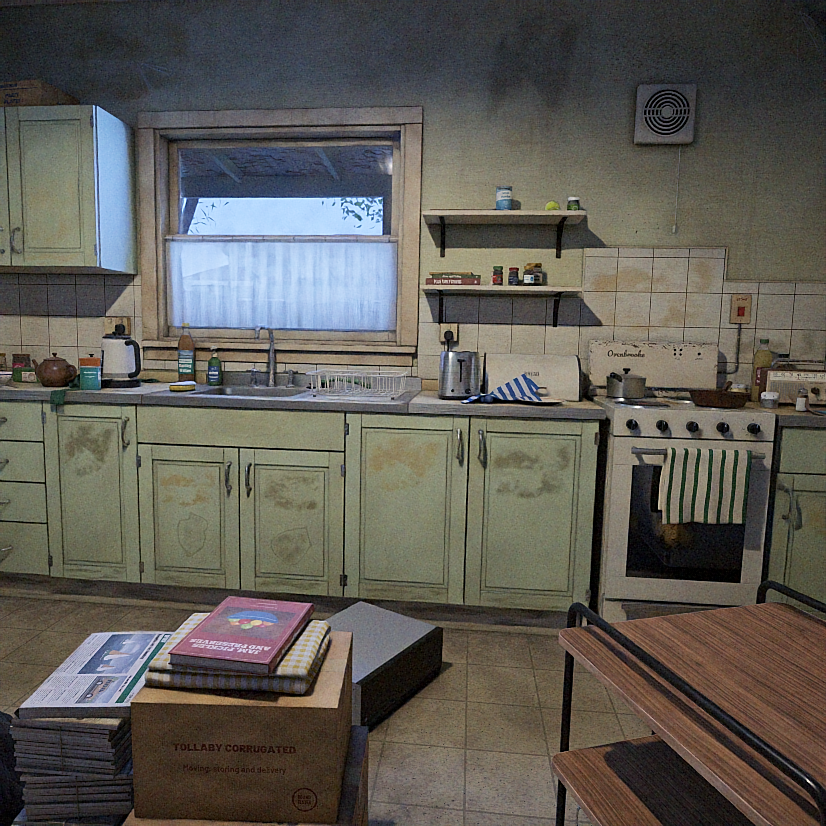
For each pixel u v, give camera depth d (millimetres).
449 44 2722
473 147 2758
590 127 2696
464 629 2433
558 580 2318
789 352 2702
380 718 1831
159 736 1071
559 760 1170
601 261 2746
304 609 1282
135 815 1088
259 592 2509
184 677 1102
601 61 2662
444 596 2371
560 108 2701
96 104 2921
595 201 2727
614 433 2212
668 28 2620
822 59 2568
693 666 1034
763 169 2639
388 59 2756
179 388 2551
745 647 1103
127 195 2869
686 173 2674
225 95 2851
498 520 2318
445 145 2770
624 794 1083
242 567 2448
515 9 2677
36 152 2646
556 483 2280
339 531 2388
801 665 1043
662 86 2599
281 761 1075
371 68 2768
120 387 2636
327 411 2342
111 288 3005
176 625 2411
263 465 2399
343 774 1201
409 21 2729
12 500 2525
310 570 2420
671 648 1095
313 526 2399
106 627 2380
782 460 2183
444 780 1593
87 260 2672
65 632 2331
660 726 870
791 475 2185
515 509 2307
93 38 2888
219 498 2429
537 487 2289
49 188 2657
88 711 1123
